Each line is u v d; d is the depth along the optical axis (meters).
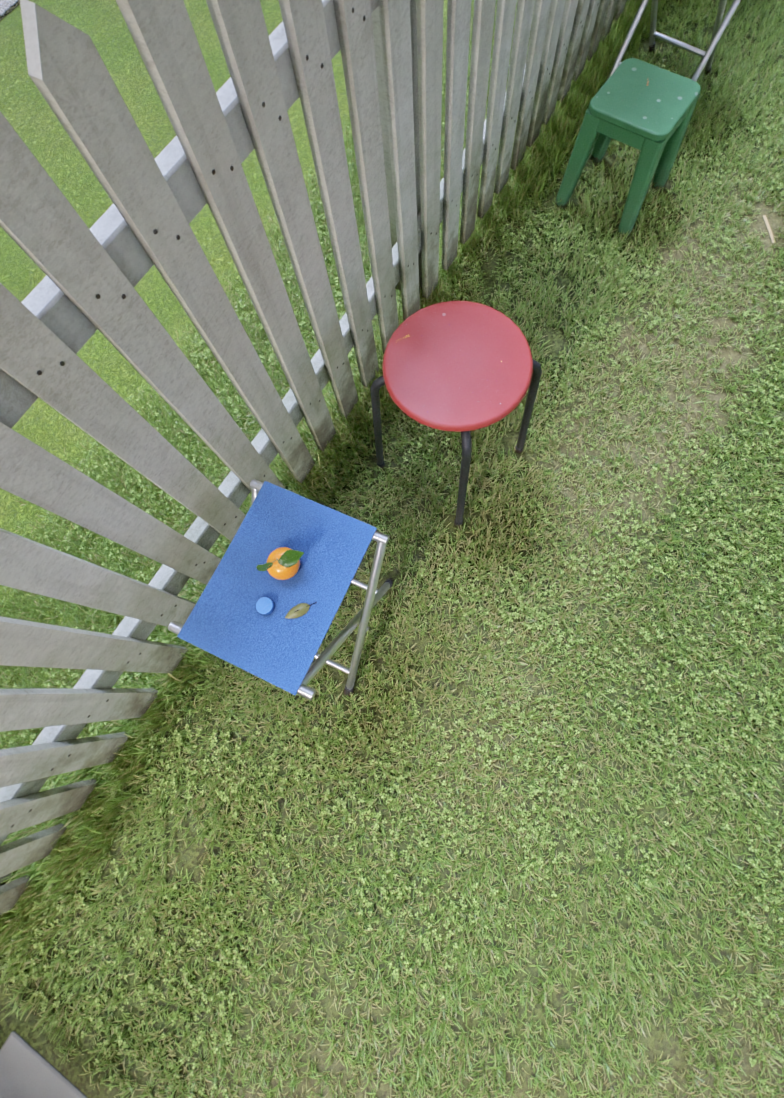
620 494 1.406
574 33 1.599
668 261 1.624
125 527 0.865
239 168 0.716
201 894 1.160
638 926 1.102
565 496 1.413
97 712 1.062
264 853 1.192
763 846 1.139
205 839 1.195
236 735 1.271
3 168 0.479
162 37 0.546
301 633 0.891
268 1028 1.087
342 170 0.916
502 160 1.570
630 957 1.100
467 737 1.220
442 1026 1.063
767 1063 1.037
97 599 0.891
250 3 0.614
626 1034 1.062
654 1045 1.054
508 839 1.166
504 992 1.081
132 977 1.133
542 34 1.381
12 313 0.546
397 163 1.065
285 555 0.871
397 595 1.330
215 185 0.694
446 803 1.204
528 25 1.283
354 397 1.442
